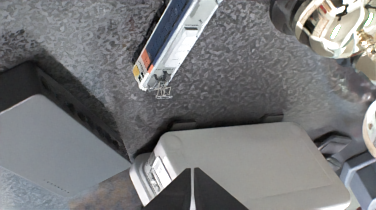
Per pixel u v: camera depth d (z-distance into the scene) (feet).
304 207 1.418
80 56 1.056
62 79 1.095
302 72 1.474
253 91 1.457
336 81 1.607
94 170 1.304
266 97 1.518
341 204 1.489
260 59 1.330
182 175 0.527
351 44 1.098
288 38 1.298
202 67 1.259
